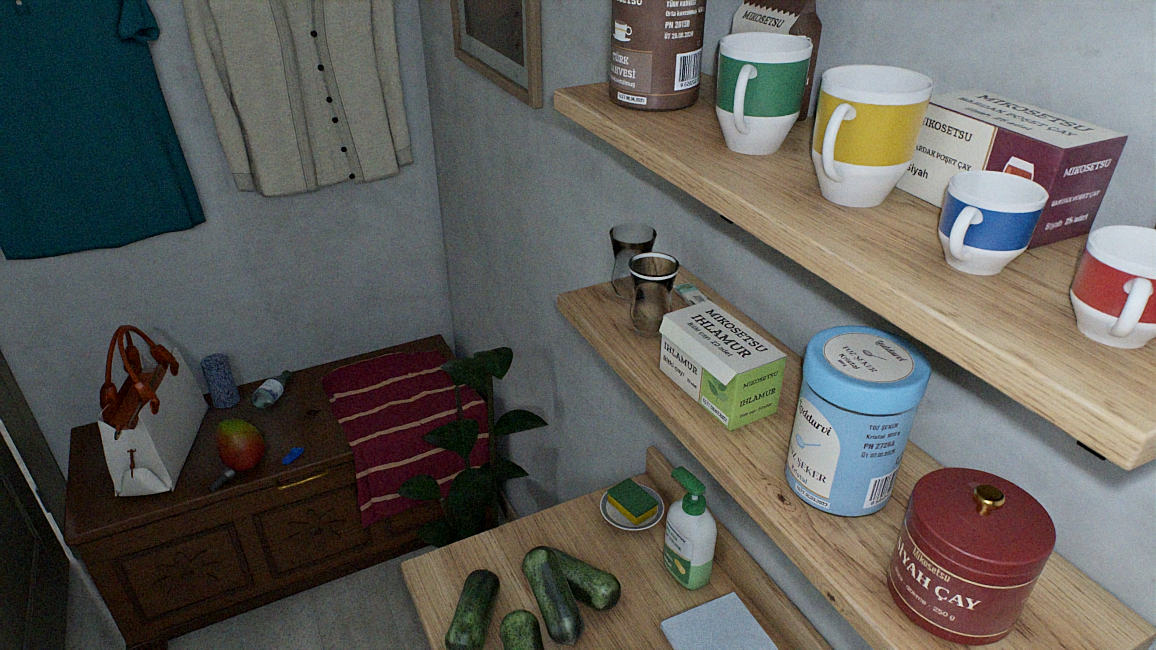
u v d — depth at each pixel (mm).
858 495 701
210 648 2069
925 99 573
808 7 740
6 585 1803
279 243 2131
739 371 783
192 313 2118
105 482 1886
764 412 836
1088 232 583
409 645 2076
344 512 2084
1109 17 545
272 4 1788
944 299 503
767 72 670
